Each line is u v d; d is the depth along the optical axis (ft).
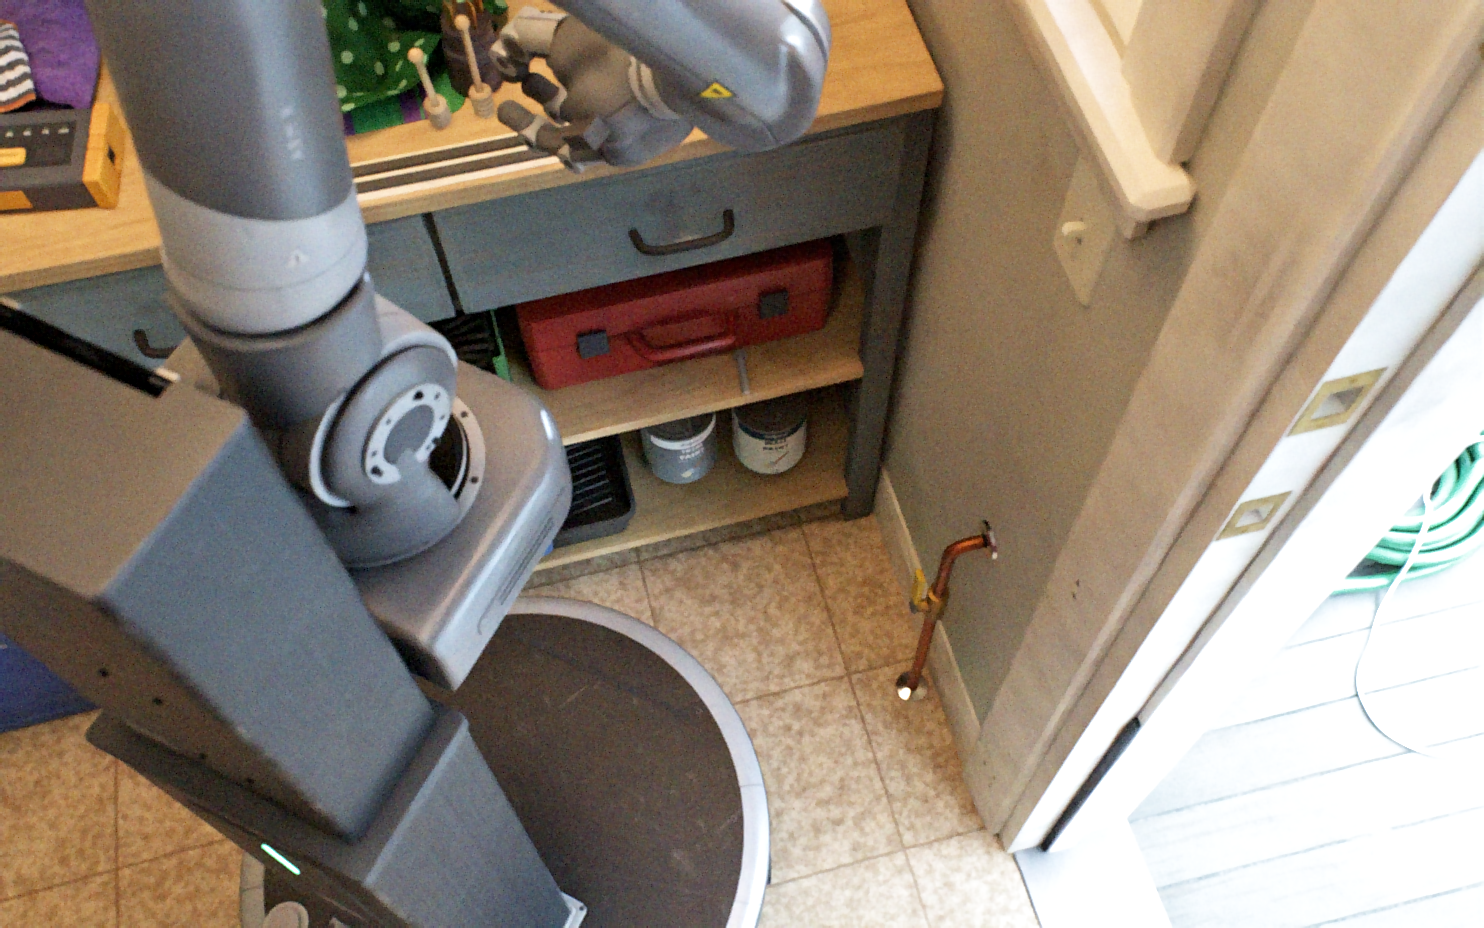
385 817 2.958
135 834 5.963
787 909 5.767
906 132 4.310
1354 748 6.103
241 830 3.168
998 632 5.160
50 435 1.908
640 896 4.964
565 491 3.091
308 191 2.097
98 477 1.874
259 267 2.159
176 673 2.031
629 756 5.222
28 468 1.882
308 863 3.125
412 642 2.789
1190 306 2.898
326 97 2.038
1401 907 5.771
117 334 4.118
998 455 4.648
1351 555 3.556
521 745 5.249
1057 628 4.276
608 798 5.142
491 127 4.059
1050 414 4.058
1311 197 2.400
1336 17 2.210
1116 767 4.793
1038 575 4.524
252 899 4.986
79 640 2.162
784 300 5.266
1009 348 4.284
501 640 5.466
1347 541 3.452
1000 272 4.206
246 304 2.217
